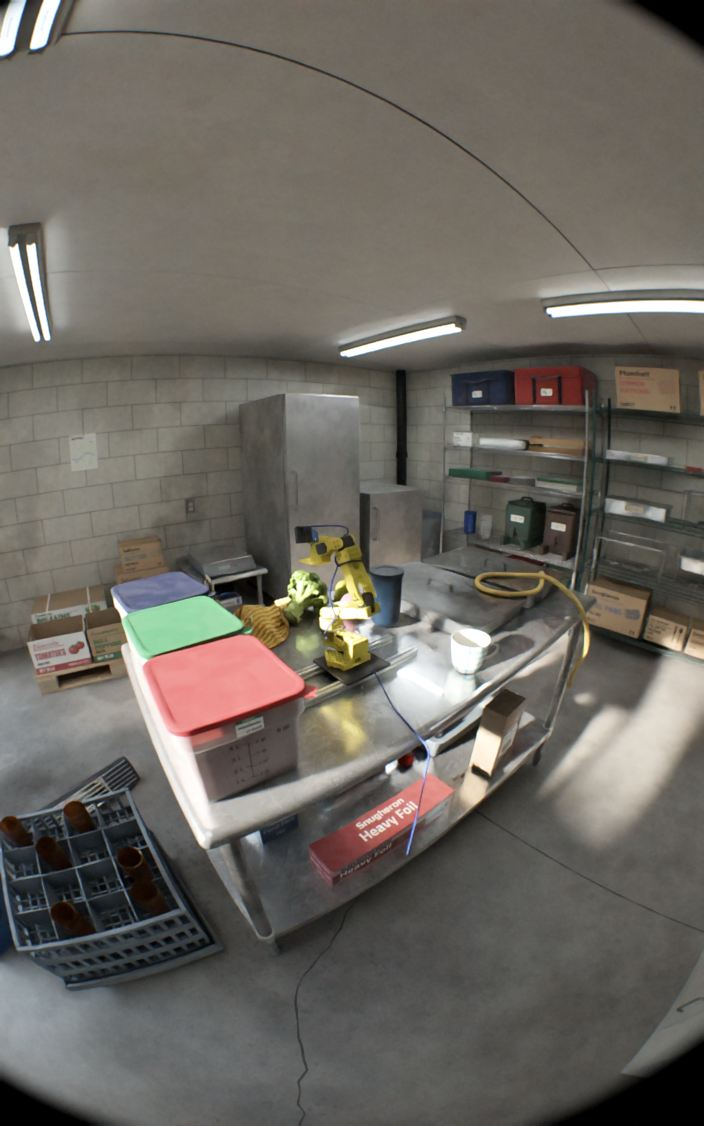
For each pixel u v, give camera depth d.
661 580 2.291
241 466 3.291
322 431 2.746
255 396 3.340
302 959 0.733
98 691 2.145
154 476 2.993
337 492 2.928
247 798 0.554
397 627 1.164
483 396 2.959
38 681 1.989
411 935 0.802
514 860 1.031
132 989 0.511
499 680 0.864
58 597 2.552
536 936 0.682
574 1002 0.359
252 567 2.951
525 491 3.270
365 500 3.173
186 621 0.800
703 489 1.908
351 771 0.620
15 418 2.241
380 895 0.981
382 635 1.118
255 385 3.316
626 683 1.968
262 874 0.890
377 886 1.020
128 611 0.843
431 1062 0.296
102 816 0.938
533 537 2.976
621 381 2.007
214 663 0.640
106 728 1.818
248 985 0.619
